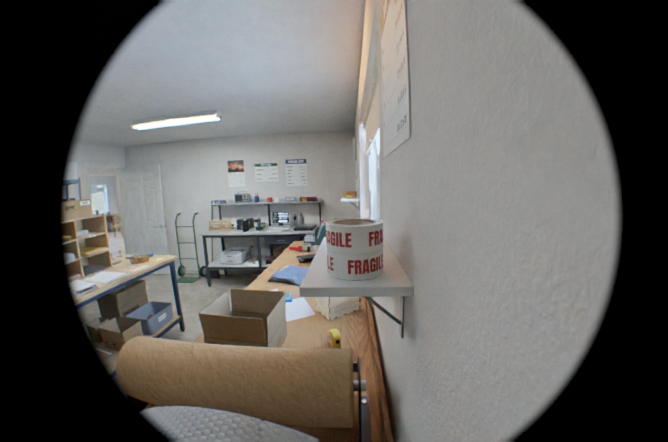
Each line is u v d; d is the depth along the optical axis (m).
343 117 3.220
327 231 0.440
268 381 0.499
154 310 2.425
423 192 0.335
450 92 0.230
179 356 0.536
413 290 0.394
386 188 0.670
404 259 0.463
